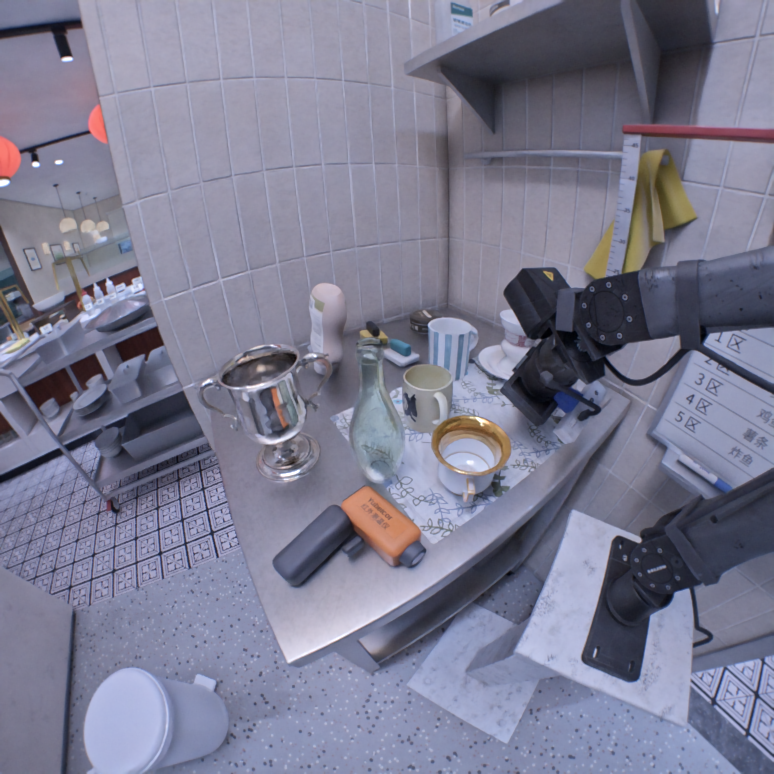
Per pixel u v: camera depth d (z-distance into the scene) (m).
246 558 0.306
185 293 0.527
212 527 1.228
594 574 0.291
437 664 0.752
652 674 0.174
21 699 0.343
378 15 0.360
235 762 0.473
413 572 0.292
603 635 0.220
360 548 0.304
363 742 0.557
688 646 0.181
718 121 0.183
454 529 0.331
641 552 0.205
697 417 0.375
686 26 0.131
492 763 0.471
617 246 0.343
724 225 0.244
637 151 0.245
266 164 0.475
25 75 0.564
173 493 1.381
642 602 0.199
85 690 0.533
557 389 0.308
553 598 0.279
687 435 0.401
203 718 0.485
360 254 0.701
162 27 0.224
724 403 0.323
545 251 0.571
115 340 0.936
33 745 0.292
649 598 0.193
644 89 0.212
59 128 1.107
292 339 0.724
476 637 0.813
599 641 0.216
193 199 0.439
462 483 0.333
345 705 0.656
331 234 0.636
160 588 0.944
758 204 0.192
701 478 0.366
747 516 0.113
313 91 0.423
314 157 0.515
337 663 0.778
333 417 0.509
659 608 0.188
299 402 0.369
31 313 3.088
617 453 0.574
